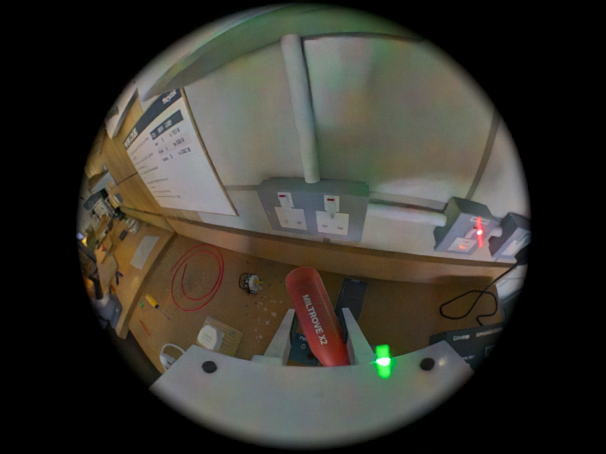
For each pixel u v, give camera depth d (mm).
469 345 131
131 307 337
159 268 452
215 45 56
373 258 290
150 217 589
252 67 115
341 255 313
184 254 480
